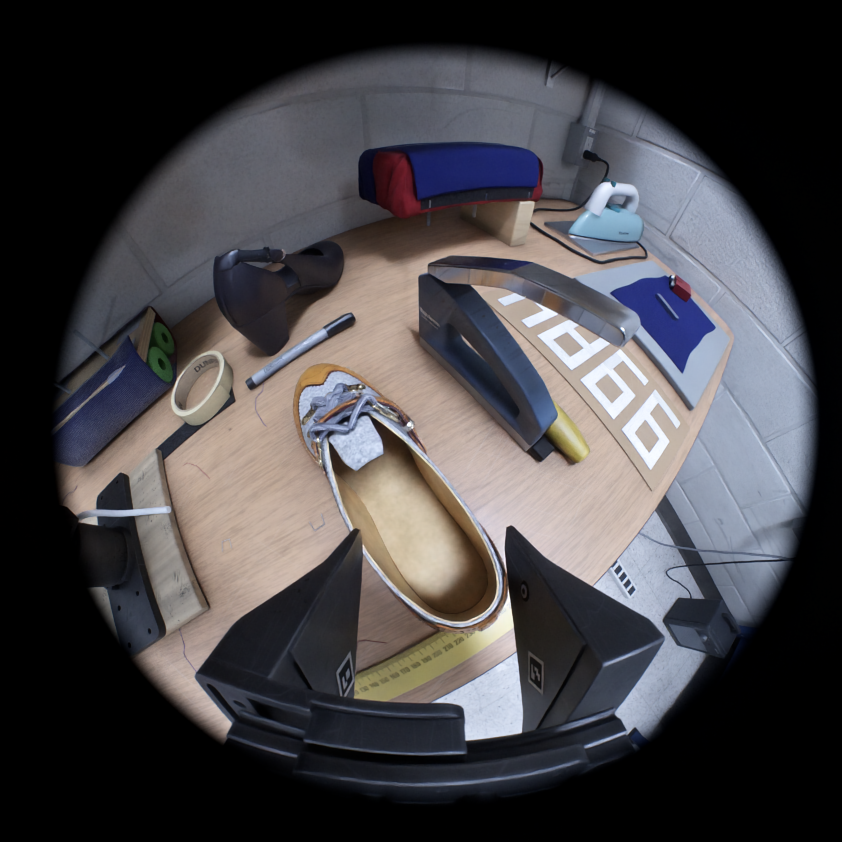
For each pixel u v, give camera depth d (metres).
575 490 0.228
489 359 0.206
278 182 0.269
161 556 0.164
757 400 0.397
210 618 0.158
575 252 0.407
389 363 0.280
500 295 0.331
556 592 0.067
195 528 0.195
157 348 0.240
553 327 0.310
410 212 0.262
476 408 0.260
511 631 0.176
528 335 0.301
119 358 0.178
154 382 0.227
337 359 0.281
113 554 0.128
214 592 0.171
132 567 0.143
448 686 0.154
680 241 0.410
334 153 0.276
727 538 0.584
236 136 0.174
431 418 0.255
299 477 0.227
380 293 0.328
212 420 0.247
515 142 0.382
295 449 0.238
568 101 0.303
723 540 0.603
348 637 0.080
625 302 0.335
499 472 0.235
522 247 0.400
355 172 0.326
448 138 0.332
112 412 0.194
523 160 0.253
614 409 0.263
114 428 0.210
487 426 0.253
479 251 0.382
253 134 0.185
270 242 0.352
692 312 0.362
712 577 0.671
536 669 0.064
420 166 0.214
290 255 0.223
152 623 0.125
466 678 0.157
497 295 0.330
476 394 0.258
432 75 0.210
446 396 0.265
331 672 0.060
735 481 0.524
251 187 0.249
